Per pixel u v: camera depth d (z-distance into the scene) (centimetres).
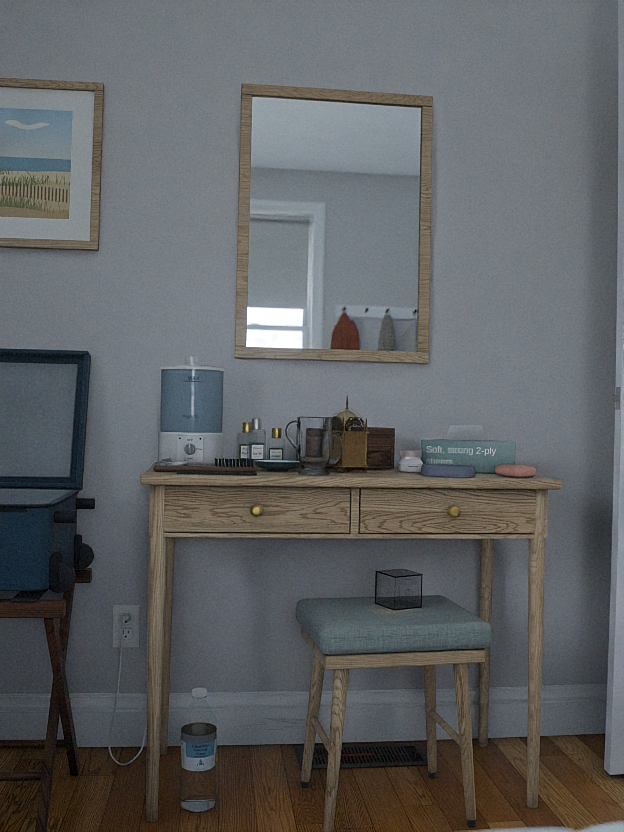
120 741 212.5
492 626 225.7
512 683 226.4
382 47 221.9
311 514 177.4
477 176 225.0
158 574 173.4
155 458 215.1
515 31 226.3
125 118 214.0
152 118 214.8
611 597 200.9
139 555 214.6
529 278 226.8
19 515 162.0
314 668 190.0
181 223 215.7
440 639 170.3
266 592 218.5
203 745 178.0
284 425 219.0
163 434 196.2
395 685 222.6
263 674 218.4
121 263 214.0
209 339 216.6
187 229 215.9
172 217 215.5
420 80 223.1
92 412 213.2
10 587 161.8
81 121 211.5
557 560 227.8
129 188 214.2
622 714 198.4
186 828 170.9
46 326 211.8
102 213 213.4
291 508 176.9
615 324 229.7
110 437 213.7
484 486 178.9
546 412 227.4
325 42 220.1
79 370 208.7
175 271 215.6
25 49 210.9
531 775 183.2
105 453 213.6
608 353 229.5
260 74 218.1
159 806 180.5
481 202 225.1
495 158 225.6
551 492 227.6
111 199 213.6
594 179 229.0
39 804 166.9
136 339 214.5
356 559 221.3
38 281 211.5
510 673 226.3
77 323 212.7
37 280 211.5
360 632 167.1
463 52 224.5
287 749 214.4
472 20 224.8
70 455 202.3
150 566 173.9
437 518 180.6
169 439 194.7
